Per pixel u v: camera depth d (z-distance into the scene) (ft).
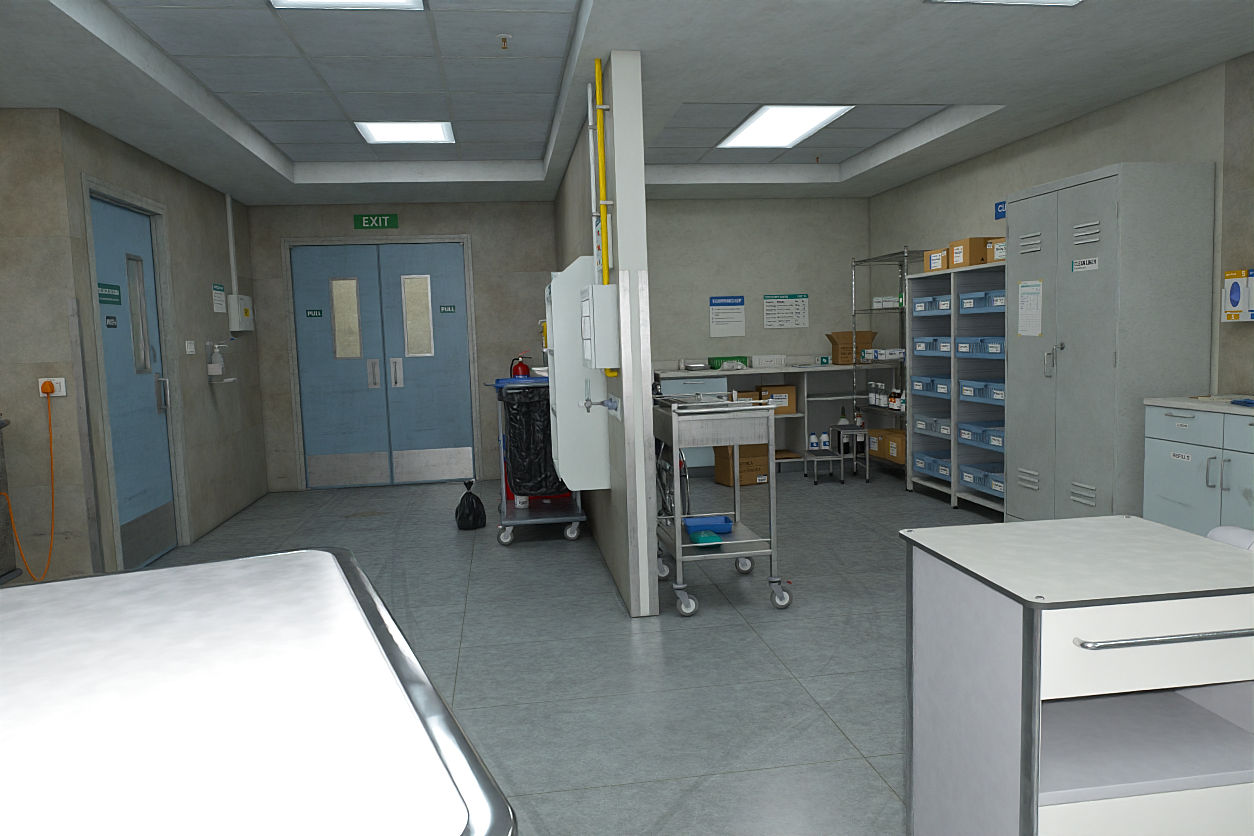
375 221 24.000
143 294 16.877
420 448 24.783
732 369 24.027
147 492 16.624
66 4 9.700
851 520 18.278
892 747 8.382
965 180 20.645
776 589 12.600
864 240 26.127
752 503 20.439
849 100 14.776
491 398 24.918
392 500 22.438
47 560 13.973
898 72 13.214
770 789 7.698
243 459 22.117
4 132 13.319
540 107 16.454
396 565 15.895
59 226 13.557
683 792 7.701
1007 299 16.325
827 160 22.675
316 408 24.262
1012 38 11.765
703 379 23.858
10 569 13.456
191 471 18.416
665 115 15.392
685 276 25.426
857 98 14.661
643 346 12.173
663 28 10.962
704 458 24.064
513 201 24.513
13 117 13.319
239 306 21.474
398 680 2.014
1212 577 3.909
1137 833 3.885
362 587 2.775
